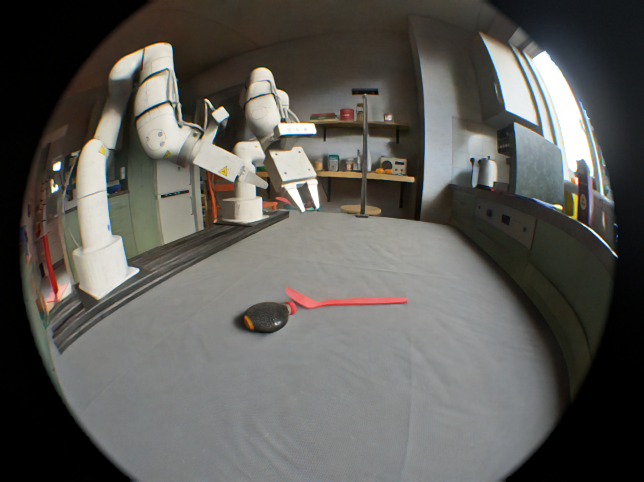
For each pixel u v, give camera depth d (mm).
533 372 135
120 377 141
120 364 160
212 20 943
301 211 456
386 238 696
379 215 2060
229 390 179
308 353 242
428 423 137
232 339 256
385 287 396
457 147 1281
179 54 1396
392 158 1715
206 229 668
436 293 367
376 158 1898
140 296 317
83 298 206
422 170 1523
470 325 268
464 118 1179
